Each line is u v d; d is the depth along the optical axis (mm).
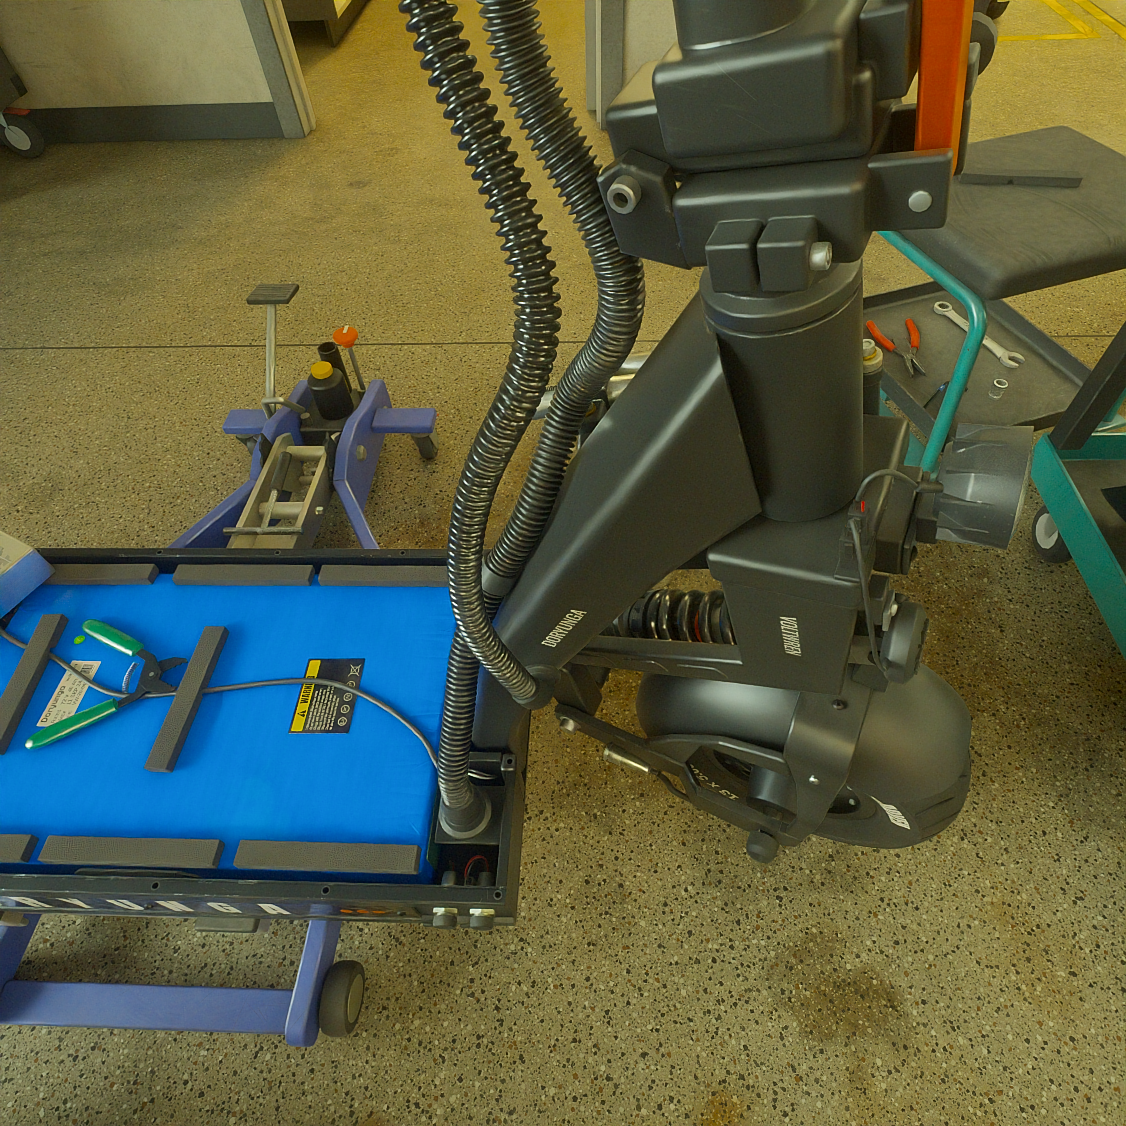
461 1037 755
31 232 1905
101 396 1456
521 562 501
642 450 377
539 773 931
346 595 785
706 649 559
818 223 267
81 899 614
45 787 661
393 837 621
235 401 1430
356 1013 754
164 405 1431
